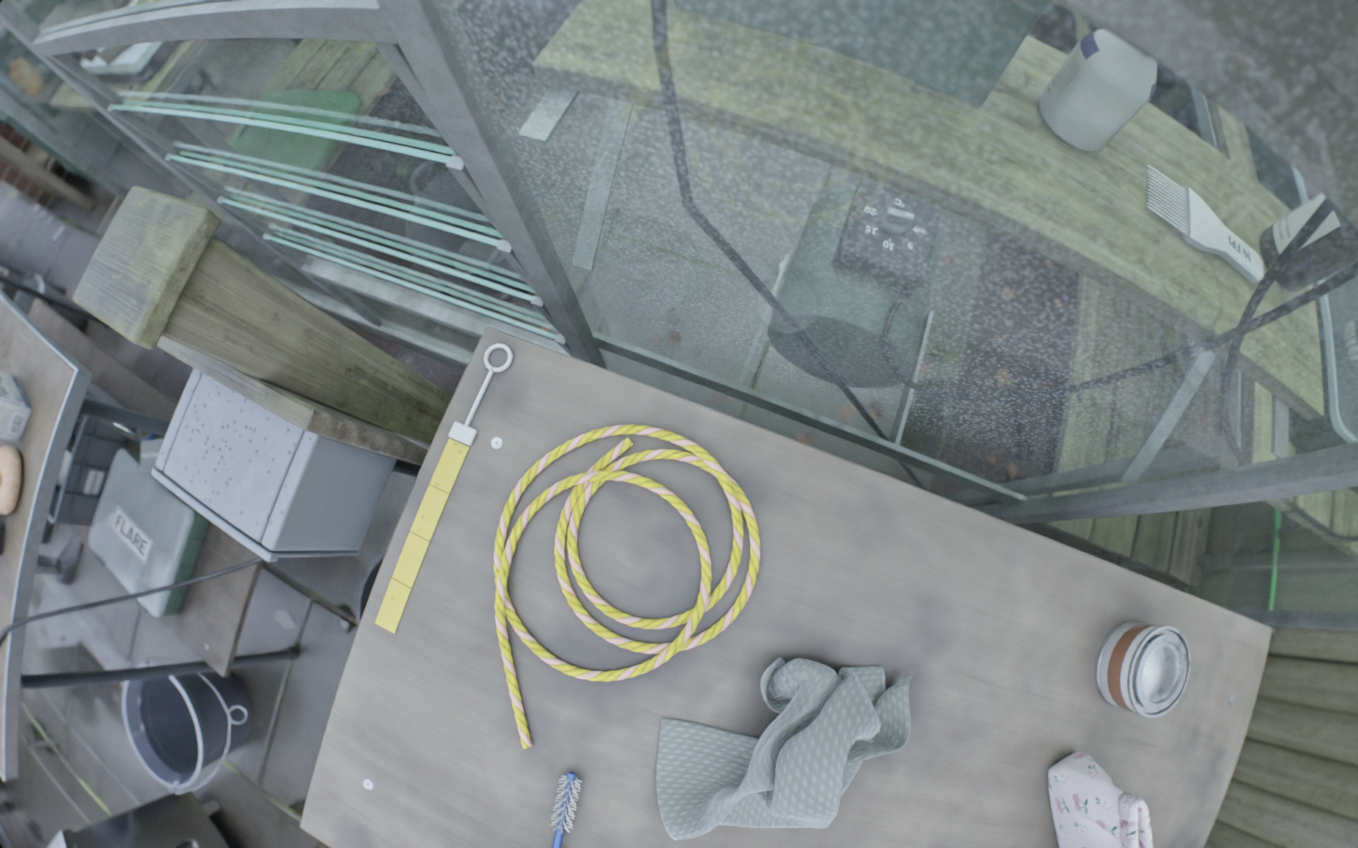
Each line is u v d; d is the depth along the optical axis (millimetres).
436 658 376
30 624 1030
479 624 383
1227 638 370
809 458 411
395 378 510
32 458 365
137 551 761
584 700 371
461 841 343
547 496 396
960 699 369
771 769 323
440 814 348
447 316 795
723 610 387
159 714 897
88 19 222
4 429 343
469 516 401
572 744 364
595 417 418
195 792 965
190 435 363
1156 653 331
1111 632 376
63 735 954
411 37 205
